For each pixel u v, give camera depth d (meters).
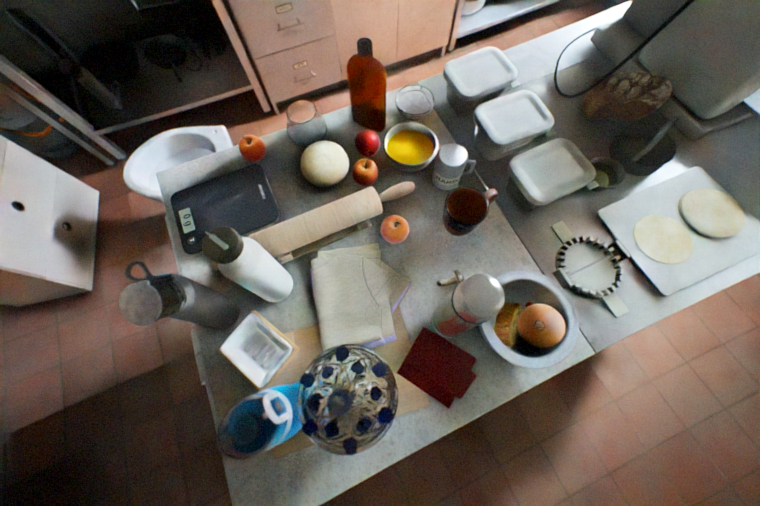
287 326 0.633
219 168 0.763
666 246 0.680
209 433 1.341
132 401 1.384
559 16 2.248
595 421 1.361
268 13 1.436
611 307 0.642
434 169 0.713
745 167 0.765
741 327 1.504
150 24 1.804
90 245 1.606
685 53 0.722
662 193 0.728
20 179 1.370
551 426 1.353
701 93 0.722
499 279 0.591
